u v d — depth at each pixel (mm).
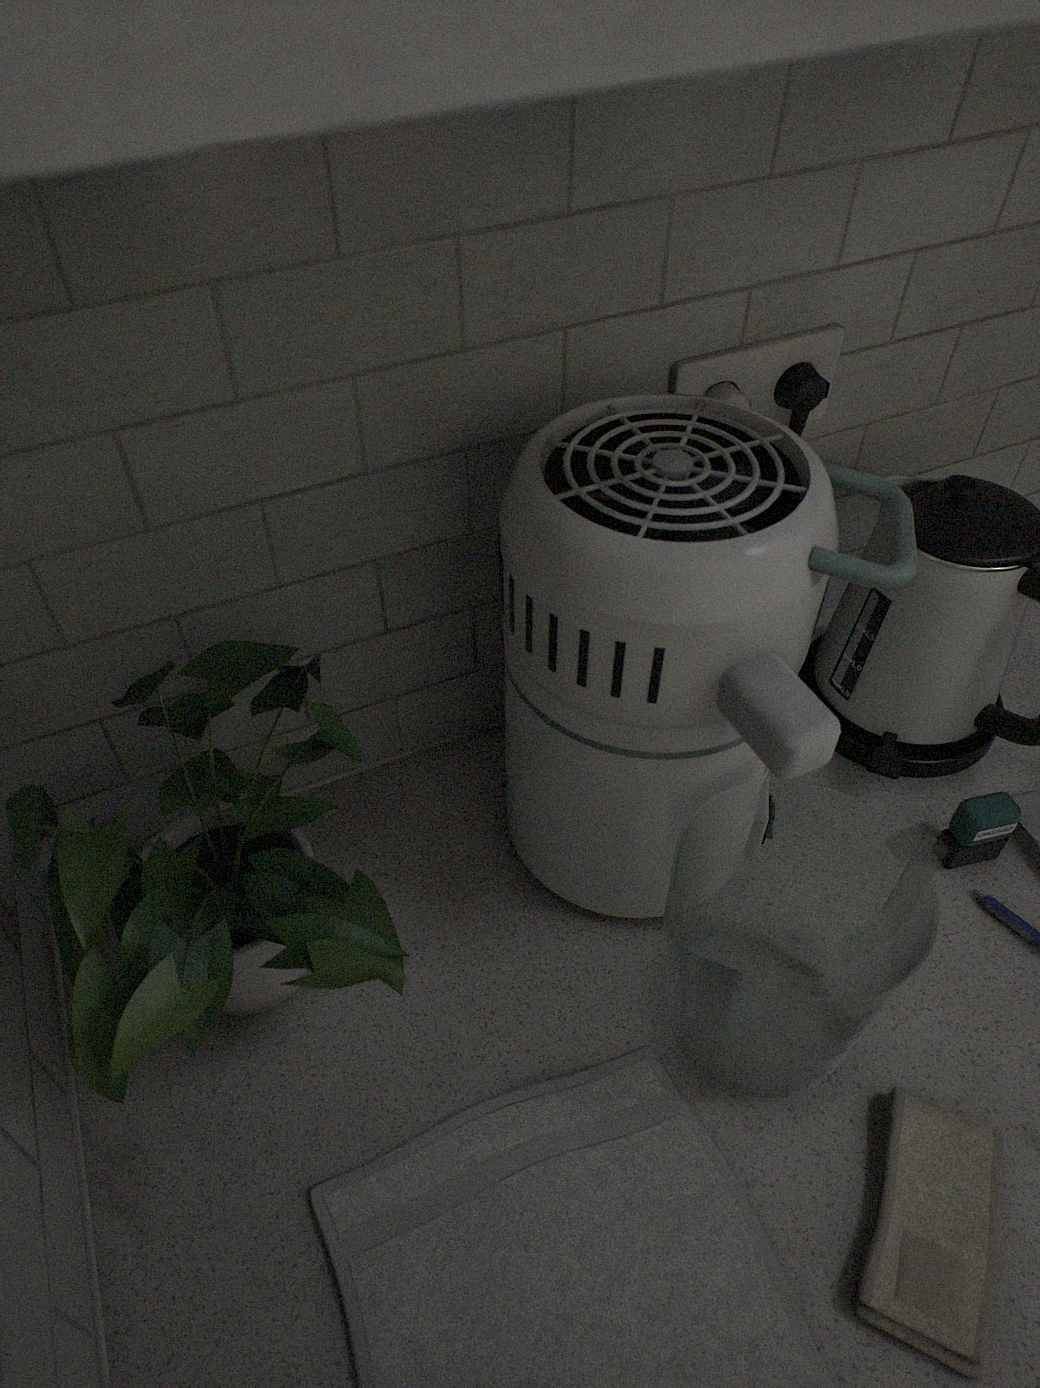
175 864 610
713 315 689
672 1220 588
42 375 531
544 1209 594
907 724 807
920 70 626
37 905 737
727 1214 589
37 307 508
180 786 657
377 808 826
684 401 613
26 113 194
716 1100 643
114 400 556
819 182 651
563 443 578
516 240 591
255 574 677
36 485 571
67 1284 539
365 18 207
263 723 775
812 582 530
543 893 762
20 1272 478
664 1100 639
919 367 810
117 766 742
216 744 770
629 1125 629
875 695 808
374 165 529
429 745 870
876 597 772
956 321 792
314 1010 697
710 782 618
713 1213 590
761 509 525
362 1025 688
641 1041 674
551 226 594
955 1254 563
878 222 693
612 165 584
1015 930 726
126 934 581
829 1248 579
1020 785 824
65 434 558
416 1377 536
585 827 663
